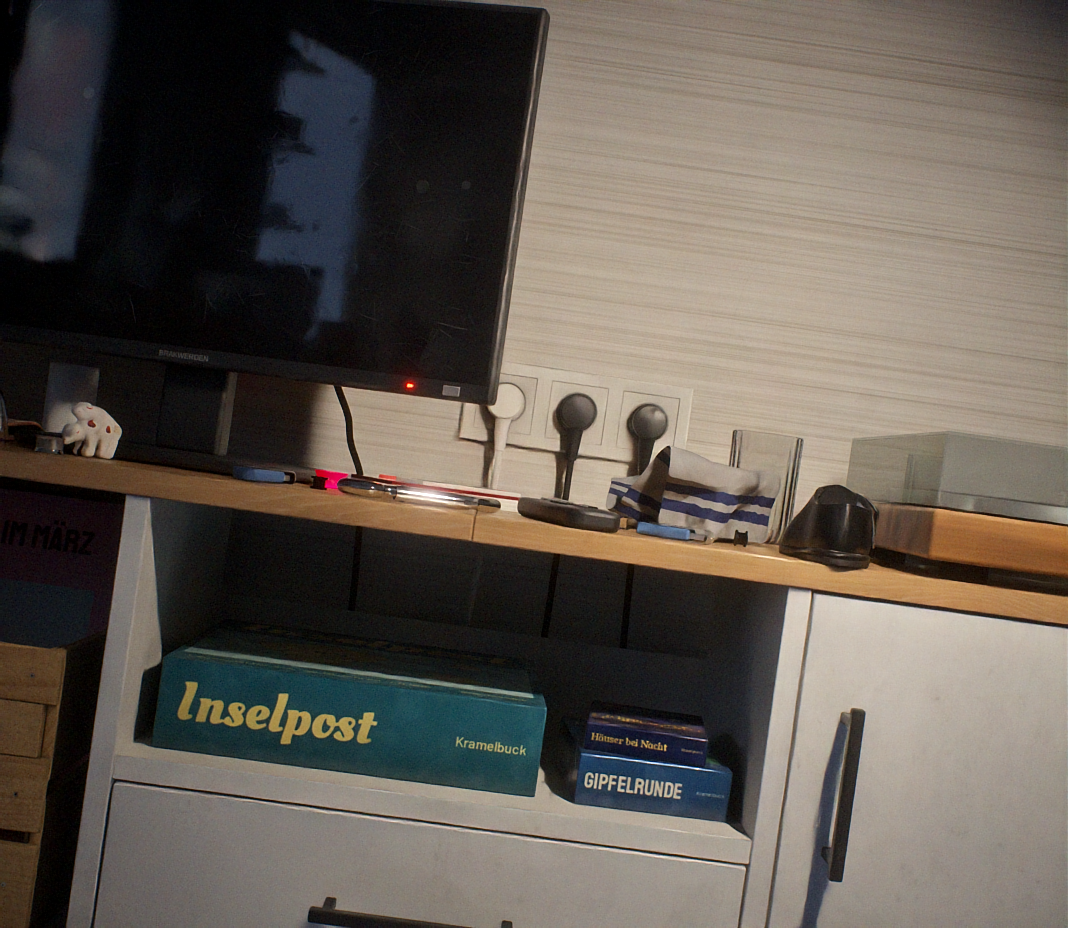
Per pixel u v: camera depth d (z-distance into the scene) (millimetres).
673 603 1585
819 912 1177
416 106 1308
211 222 1341
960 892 1180
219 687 1212
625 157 1582
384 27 1315
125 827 1165
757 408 1586
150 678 1256
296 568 1576
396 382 1305
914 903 1179
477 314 1293
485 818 1175
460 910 1171
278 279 1328
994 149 1591
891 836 1178
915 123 1589
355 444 1577
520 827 1176
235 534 1574
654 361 1584
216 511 1446
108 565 1436
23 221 1376
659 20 1582
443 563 1579
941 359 1590
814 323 1587
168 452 1266
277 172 1330
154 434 1572
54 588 1429
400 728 1218
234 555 1574
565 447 1573
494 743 1221
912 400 1590
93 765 1164
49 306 1368
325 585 1577
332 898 1164
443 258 1300
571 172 1581
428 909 1170
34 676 1172
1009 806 1180
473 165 1297
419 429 1578
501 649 1536
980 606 1175
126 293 1355
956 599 1175
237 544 1574
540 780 1296
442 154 1302
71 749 1238
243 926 1167
